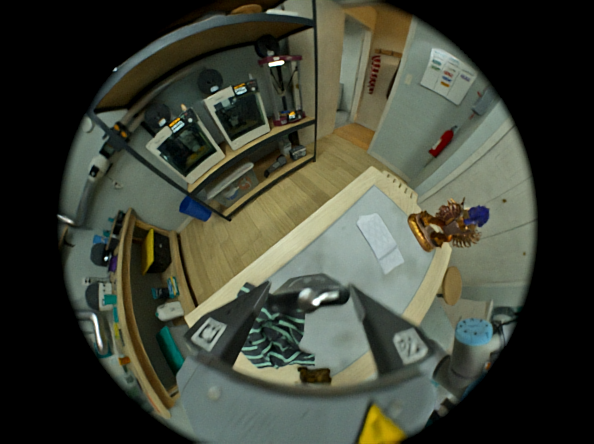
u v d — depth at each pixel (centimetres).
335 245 23.5
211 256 107.8
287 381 12.4
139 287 48.6
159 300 64.4
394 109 68.8
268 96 80.4
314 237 25.0
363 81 101.8
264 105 87.5
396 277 19.0
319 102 106.1
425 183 62.2
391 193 27.4
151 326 36.7
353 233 24.0
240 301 7.7
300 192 126.4
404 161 105.6
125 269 29.3
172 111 36.6
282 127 82.8
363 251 22.3
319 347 15.7
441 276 16.4
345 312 18.1
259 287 10.1
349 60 99.5
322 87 86.9
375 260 21.2
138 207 57.7
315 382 10.0
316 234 25.2
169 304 57.9
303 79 69.2
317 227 25.8
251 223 117.8
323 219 26.4
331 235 24.4
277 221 115.6
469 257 39.2
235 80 49.3
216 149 62.5
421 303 15.5
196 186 65.9
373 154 139.8
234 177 90.3
